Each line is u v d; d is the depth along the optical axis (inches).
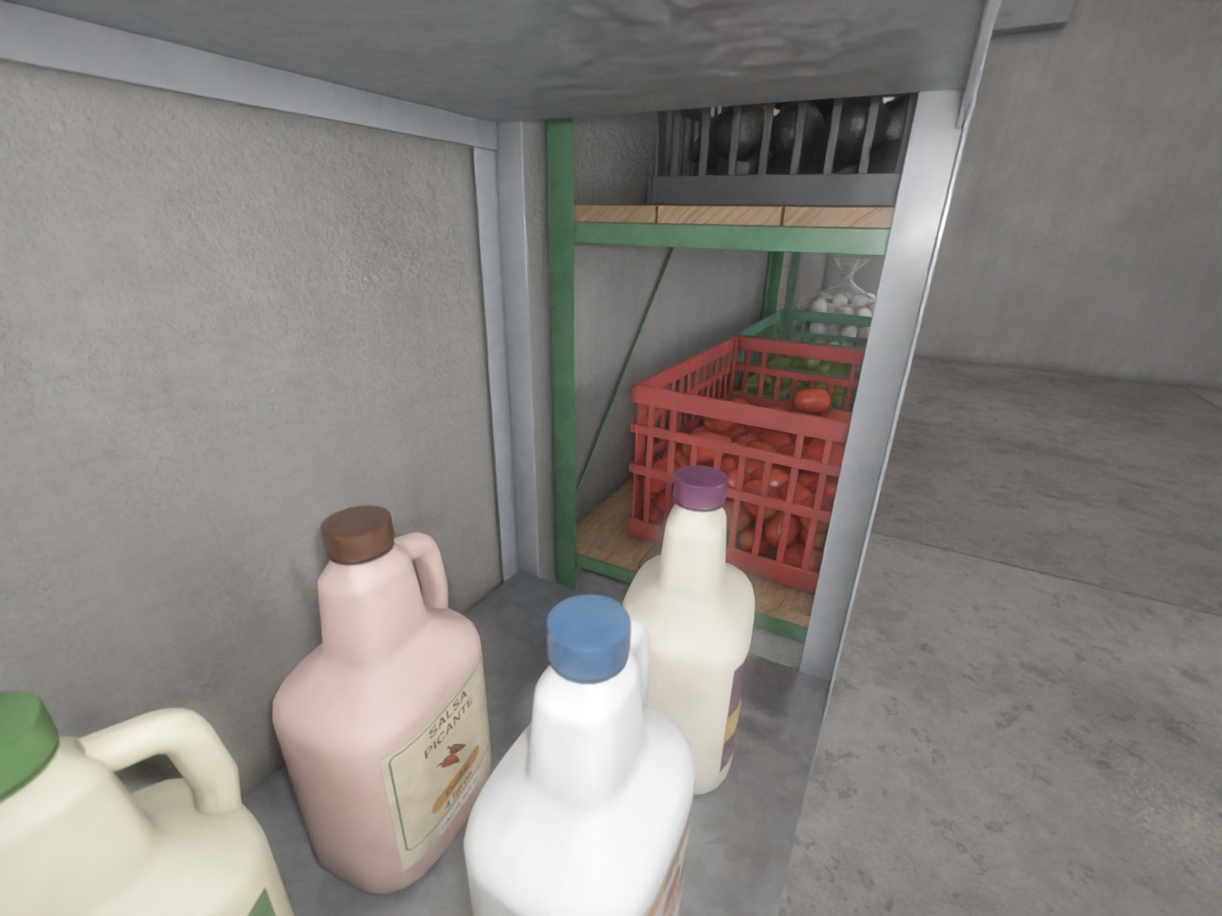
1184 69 81.56
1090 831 23.56
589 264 32.70
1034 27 85.81
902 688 30.68
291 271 17.28
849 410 45.29
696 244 25.11
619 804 11.74
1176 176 85.64
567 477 33.38
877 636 34.56
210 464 16.35
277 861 17.43
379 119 18.35
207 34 12.59
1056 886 21.55
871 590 38.94
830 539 22.50
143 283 14.04
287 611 19.64
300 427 18.63
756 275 66.80
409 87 17.24
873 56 13.08
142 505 15.03
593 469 38.76
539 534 34.04
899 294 18.39
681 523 17.55
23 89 11.57
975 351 105.95
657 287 41.26
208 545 16.78
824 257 109.92
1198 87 81.52
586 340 34.22
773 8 10.34
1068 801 24.78
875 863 22.19
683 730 18.32
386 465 22.25
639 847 11.47
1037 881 21.70
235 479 17.08
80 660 14.51
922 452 63.31
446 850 17.84
